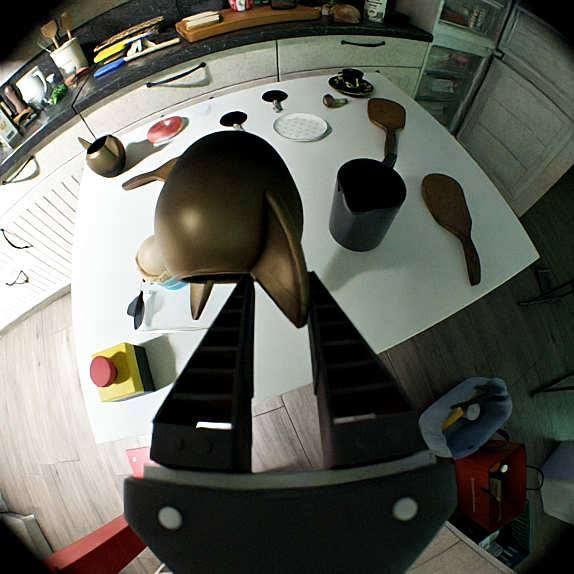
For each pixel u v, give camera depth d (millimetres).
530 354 1033
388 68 689
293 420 994
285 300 110
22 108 486
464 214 403
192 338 345
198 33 435
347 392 74
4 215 513
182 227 112
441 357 1062
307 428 981
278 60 582
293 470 919
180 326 350
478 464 697
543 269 1197
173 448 59
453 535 452
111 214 424
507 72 652
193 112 525
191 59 471
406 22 578
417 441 60
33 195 551
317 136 464
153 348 340
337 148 461
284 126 482
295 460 934
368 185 357
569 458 643
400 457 66
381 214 289
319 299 114
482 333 1089
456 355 1061
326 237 393
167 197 115
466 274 371
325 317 108
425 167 449
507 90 714
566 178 1562
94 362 255
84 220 424
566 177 1569
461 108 1052
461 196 411
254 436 971
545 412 909
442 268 375
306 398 1024
